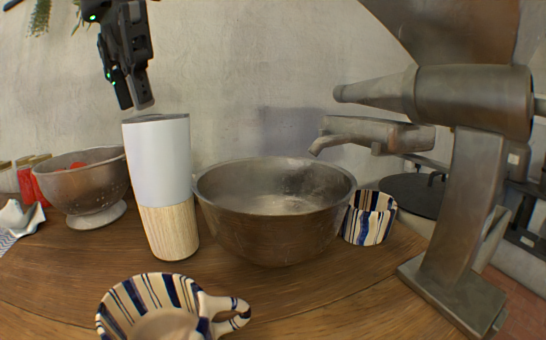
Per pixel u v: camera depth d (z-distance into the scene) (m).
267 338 0.152
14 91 0.305
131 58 0.145
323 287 0.215
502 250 0.853
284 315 0.179
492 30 0.081
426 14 0.131
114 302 0.120
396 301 0.176
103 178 0.278
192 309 0.162
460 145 0.155
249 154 0.600
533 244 0.600
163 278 0.159
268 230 0.186
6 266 0.120
